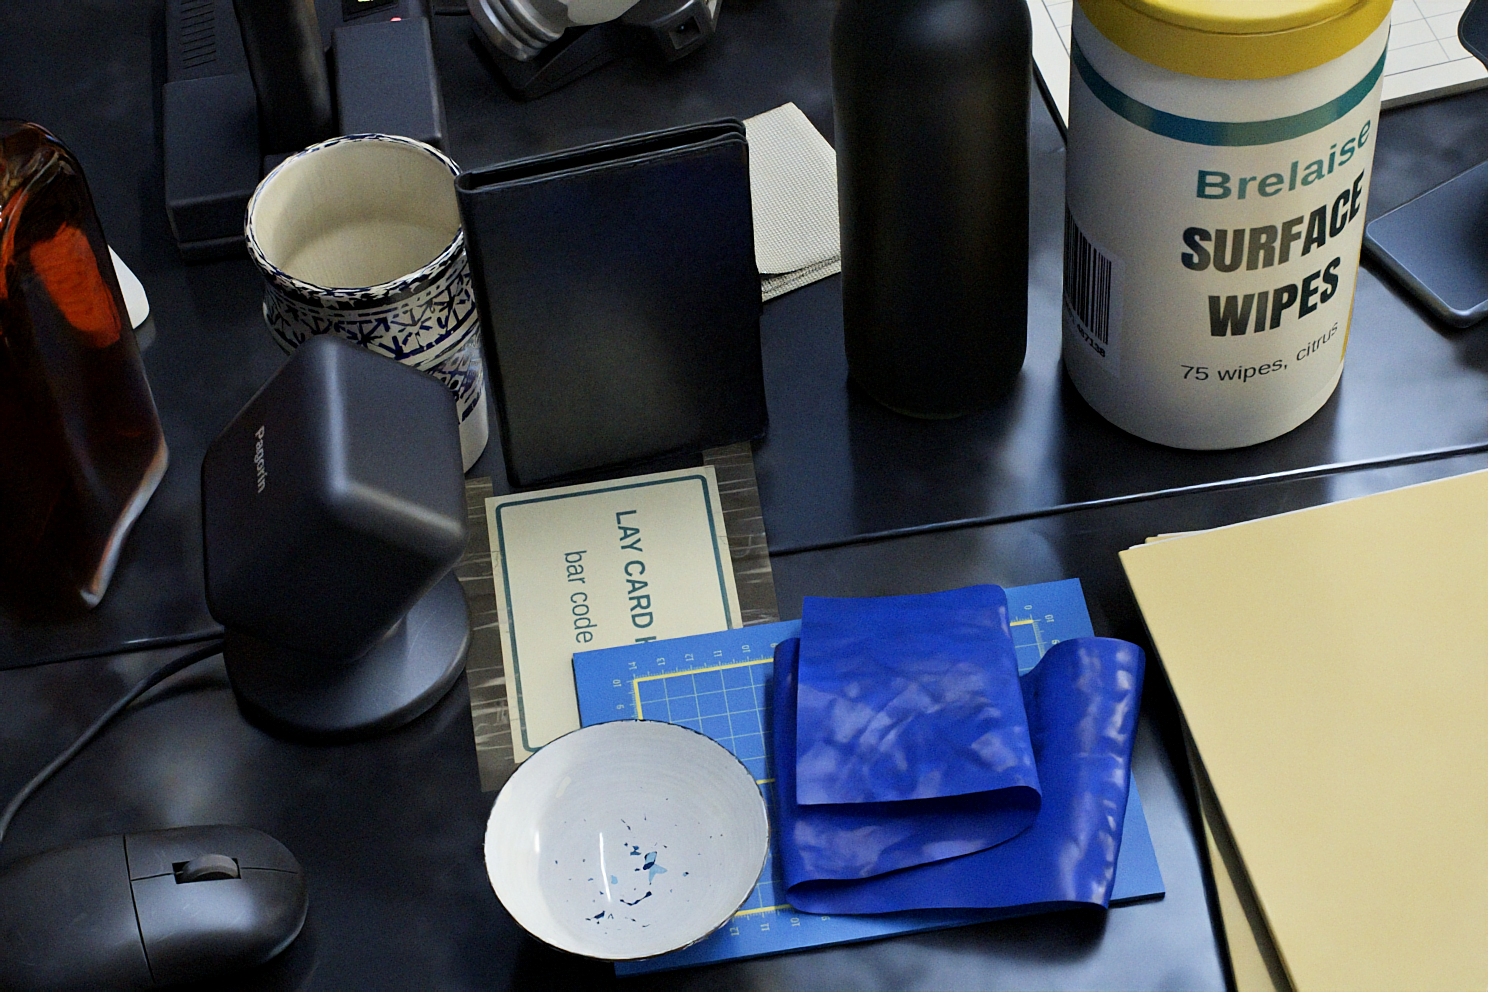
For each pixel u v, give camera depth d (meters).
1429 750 1.007
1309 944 0.963
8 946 0.981
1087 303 1.100
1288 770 1.005
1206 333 1.073
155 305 1.207
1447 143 1.219
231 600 1.005
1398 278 1.167
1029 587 1.086
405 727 1.068
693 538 1.114
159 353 1.191
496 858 0.985
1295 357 1.092
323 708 1.057
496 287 1.054
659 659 1.076
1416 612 1.043
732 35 1.287
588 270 1.056
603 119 1.260
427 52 1.215
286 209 1.087
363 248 1.122
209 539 1.023
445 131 1.226
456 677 1.073
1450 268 1.163
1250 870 0.982
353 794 1.052
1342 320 1.103
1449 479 1.079
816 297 1.188
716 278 1.074
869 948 0.999
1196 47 0.975
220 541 1.016
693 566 1.106
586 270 1.056
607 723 1.012
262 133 1.217
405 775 1.055
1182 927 0.997
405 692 1.060
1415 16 1.258
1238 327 1.070
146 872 0.993
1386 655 1.032
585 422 1.114
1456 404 1.132
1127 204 1.043
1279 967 0.972
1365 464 1.118
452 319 1.070
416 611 1.076
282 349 1.079
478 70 1.283
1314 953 0.961
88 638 1.103
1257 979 0.970
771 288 1.188
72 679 1.091
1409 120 1.229
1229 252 1.042
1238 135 1.001
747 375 1.114
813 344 1.172
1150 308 1.073
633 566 1.107
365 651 1.034
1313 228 1.044
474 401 1.120
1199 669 1.033
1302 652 1.035
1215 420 1.107
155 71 1.295
